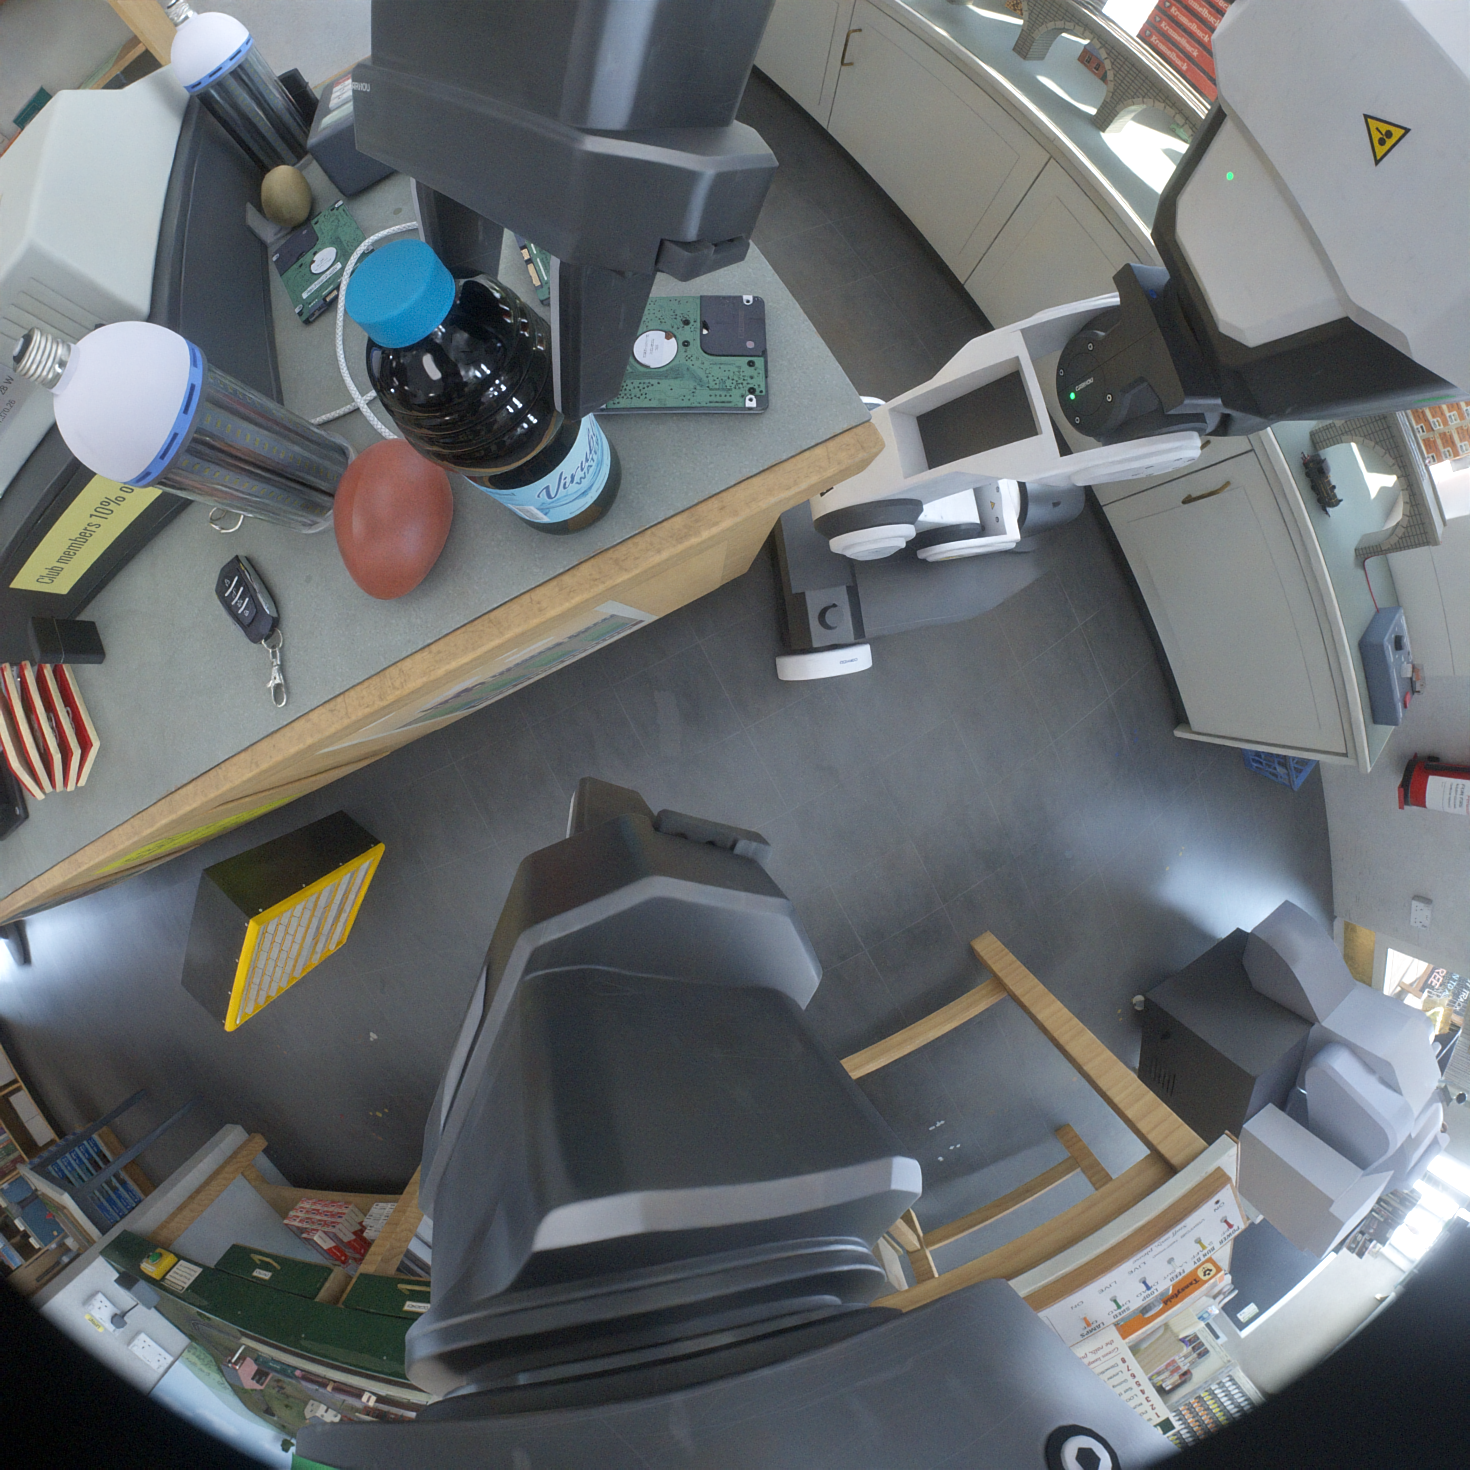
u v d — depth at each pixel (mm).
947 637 1157
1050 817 1090
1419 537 414
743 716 1133
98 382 100
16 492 153
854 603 972
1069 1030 632
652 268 87
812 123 1375
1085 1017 990
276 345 272
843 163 1361
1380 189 81
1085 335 381
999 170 867
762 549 1185
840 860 1084
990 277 1098
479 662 266
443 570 250
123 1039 870
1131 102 580
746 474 257
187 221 188
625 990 58
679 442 260
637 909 64
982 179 925
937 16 728
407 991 1014
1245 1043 573
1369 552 528
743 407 254
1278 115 114
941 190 1061
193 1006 947
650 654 1151
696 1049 50
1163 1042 807
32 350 75
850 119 1167
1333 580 552
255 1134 847
